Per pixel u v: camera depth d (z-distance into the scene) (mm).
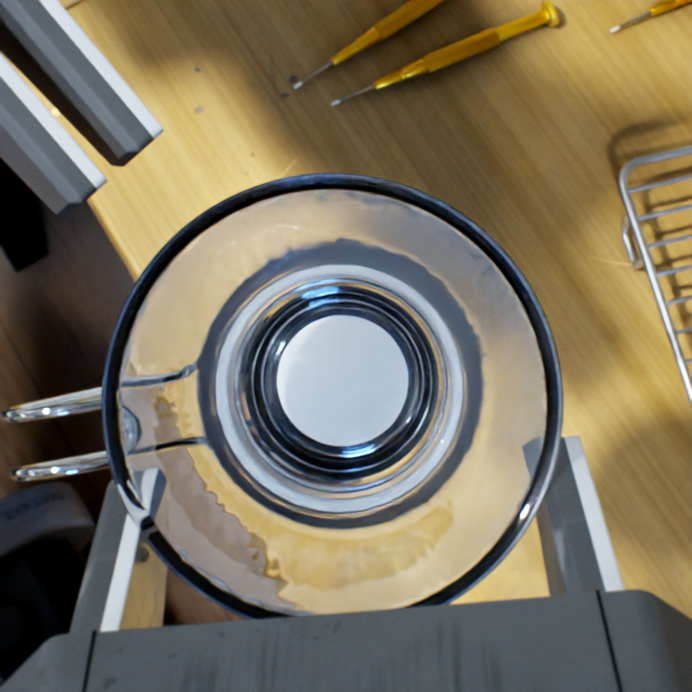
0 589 1255
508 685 207
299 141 646
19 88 300
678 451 600
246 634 220
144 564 267
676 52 661
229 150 644
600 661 209
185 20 666
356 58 660
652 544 587
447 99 653
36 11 301
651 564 585
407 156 644
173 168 641
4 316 1562
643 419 604
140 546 265
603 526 254
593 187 639
